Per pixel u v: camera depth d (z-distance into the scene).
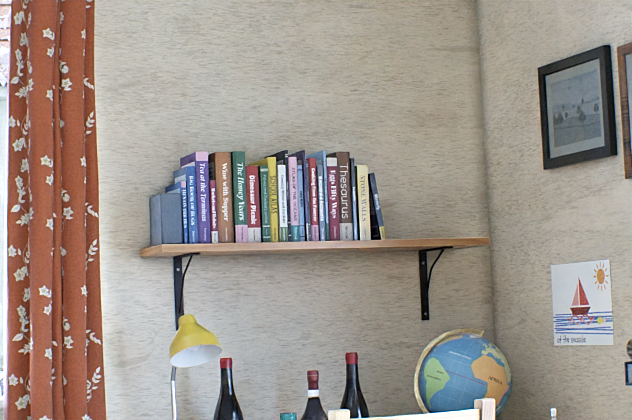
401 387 4.201
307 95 4.176
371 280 4.196
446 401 3.929
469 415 3.127
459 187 4.312
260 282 4.085
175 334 3.993
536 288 4.073
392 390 4.191
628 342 3.434
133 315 3.958
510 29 4.189
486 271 4.320
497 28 4.262
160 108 4.029
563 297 3.934
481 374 3.916
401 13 4.294
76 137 3.782
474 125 4.344
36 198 3.741
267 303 4.087
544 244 4.029
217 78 4.091
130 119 3.999
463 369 3.917
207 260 4.040
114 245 3.956
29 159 3.774
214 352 3.791
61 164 3.793
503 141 4.241
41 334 3.718
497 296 4.287
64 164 3.784
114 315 3.941
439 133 4.304
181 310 4.000
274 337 4.086
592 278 3.795
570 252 3.900
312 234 3.951
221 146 4.079
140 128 4.006
